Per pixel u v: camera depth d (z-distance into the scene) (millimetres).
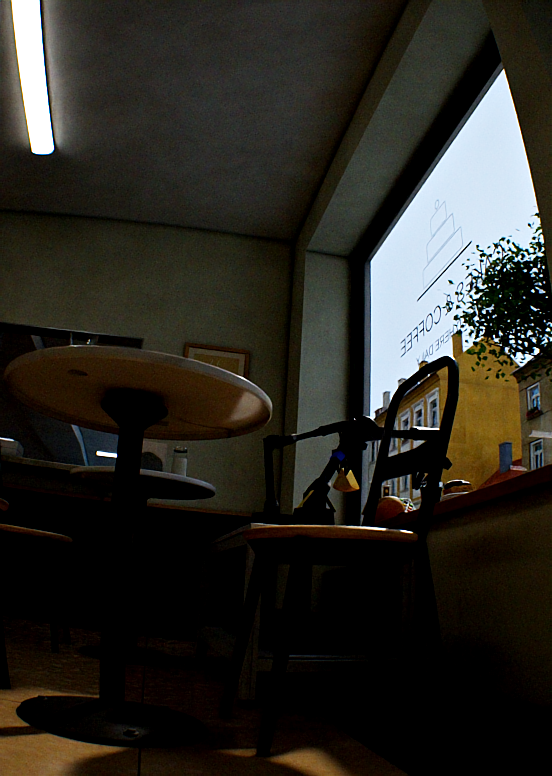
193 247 4274
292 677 2055
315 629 1703
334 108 3079
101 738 931
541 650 1061
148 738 975
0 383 8078
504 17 1427
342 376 3779
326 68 2790
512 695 1116
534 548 1168
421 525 1237
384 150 2981
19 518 3465
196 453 3846
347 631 1723
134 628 2232
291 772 878
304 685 1877
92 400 1386
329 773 876
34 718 968
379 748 1048
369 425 2025
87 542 3520
